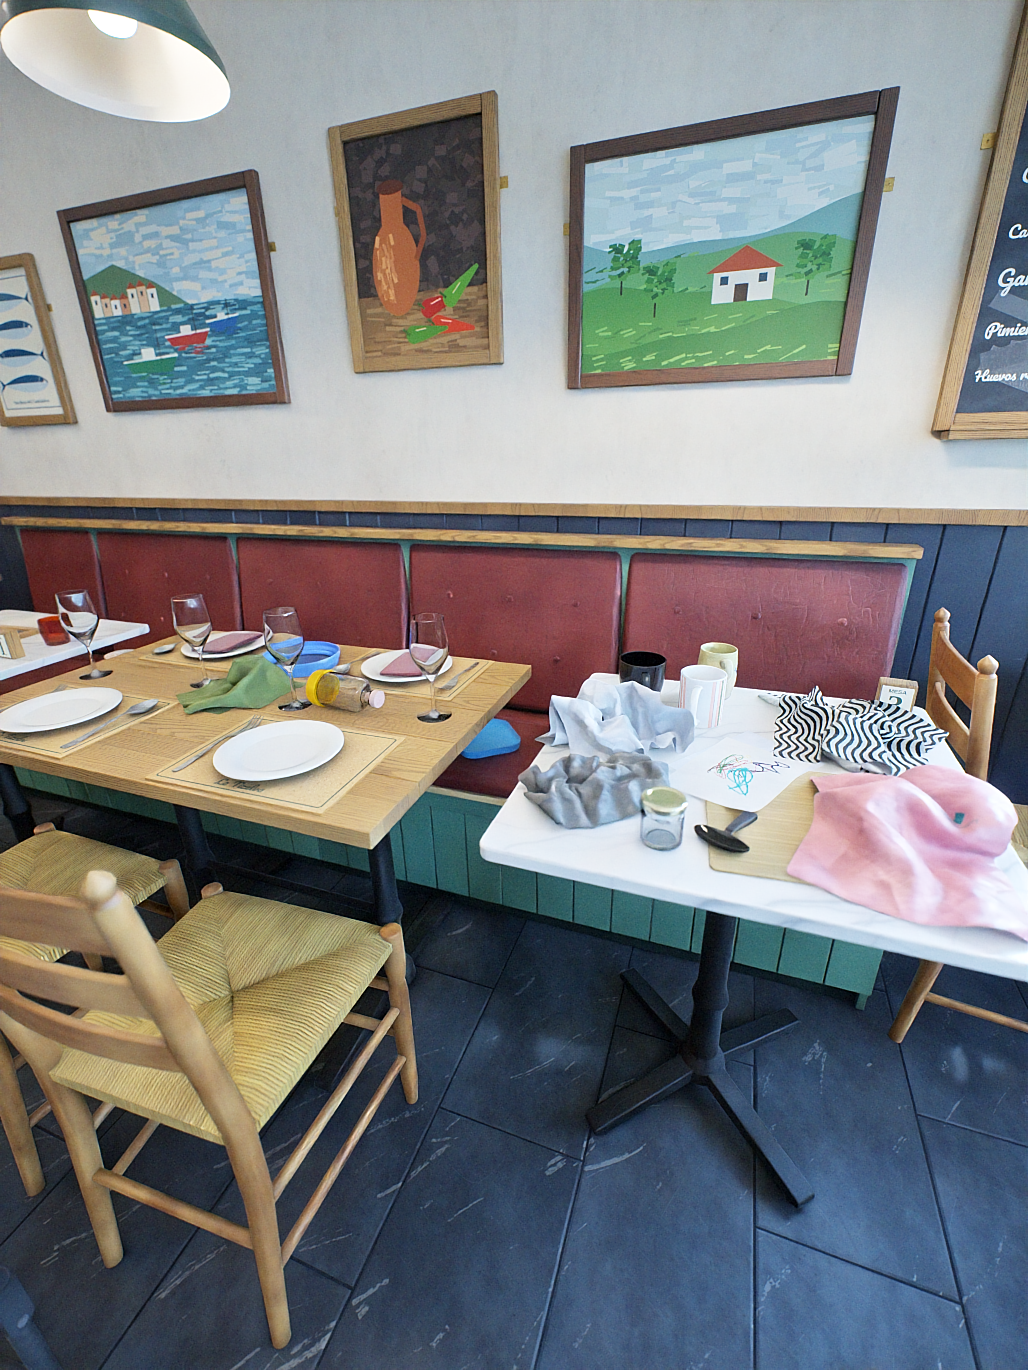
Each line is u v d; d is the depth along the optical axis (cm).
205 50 87.5
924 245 123.7
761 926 138.1
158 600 225.6
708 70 125.3
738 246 133.2
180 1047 64.3
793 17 118.2
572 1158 112.0
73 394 214.3
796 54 120.0
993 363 125.6
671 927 147.0
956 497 137.1
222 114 162.1
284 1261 87.1
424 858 167.6
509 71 137.0
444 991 146.6
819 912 66.9
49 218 191.9
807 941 135.4
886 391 134.5
